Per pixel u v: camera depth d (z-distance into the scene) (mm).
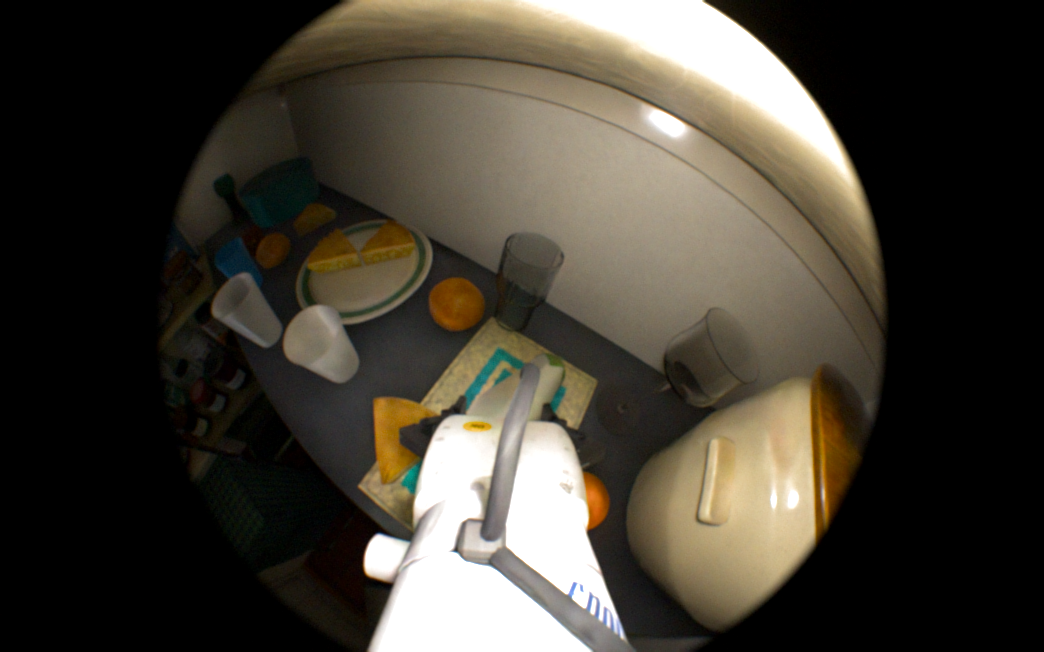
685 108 77
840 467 51
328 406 248
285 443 609
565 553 51
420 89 232
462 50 107
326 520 517
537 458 122
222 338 419
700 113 67
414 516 88
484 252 418
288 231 394
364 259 363
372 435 246
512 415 58
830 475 52
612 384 357
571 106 175
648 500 204
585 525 93
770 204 135
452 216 391
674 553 129
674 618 151
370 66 199
